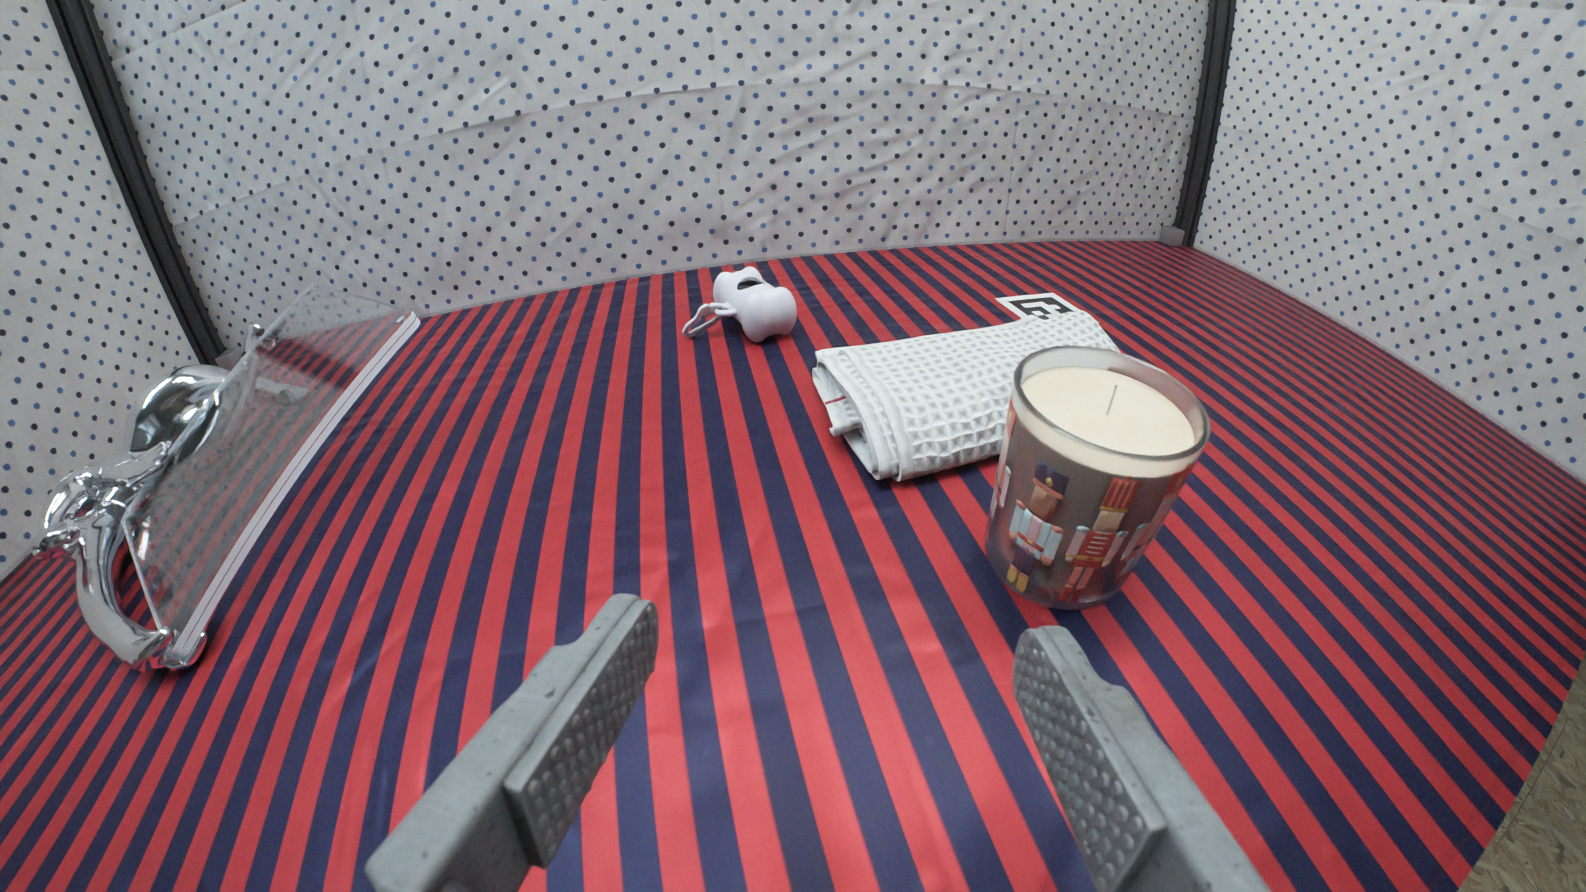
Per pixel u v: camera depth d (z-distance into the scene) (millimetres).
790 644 212
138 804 100
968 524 266
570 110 466
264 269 432
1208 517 257
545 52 425
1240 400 355
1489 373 312
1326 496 259
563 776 74
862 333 448
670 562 249
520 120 456
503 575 238
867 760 169
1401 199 378
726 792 159
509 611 220
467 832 50
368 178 431
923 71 528
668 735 177
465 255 514
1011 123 584
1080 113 593
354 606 212
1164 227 716
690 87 486
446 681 186
